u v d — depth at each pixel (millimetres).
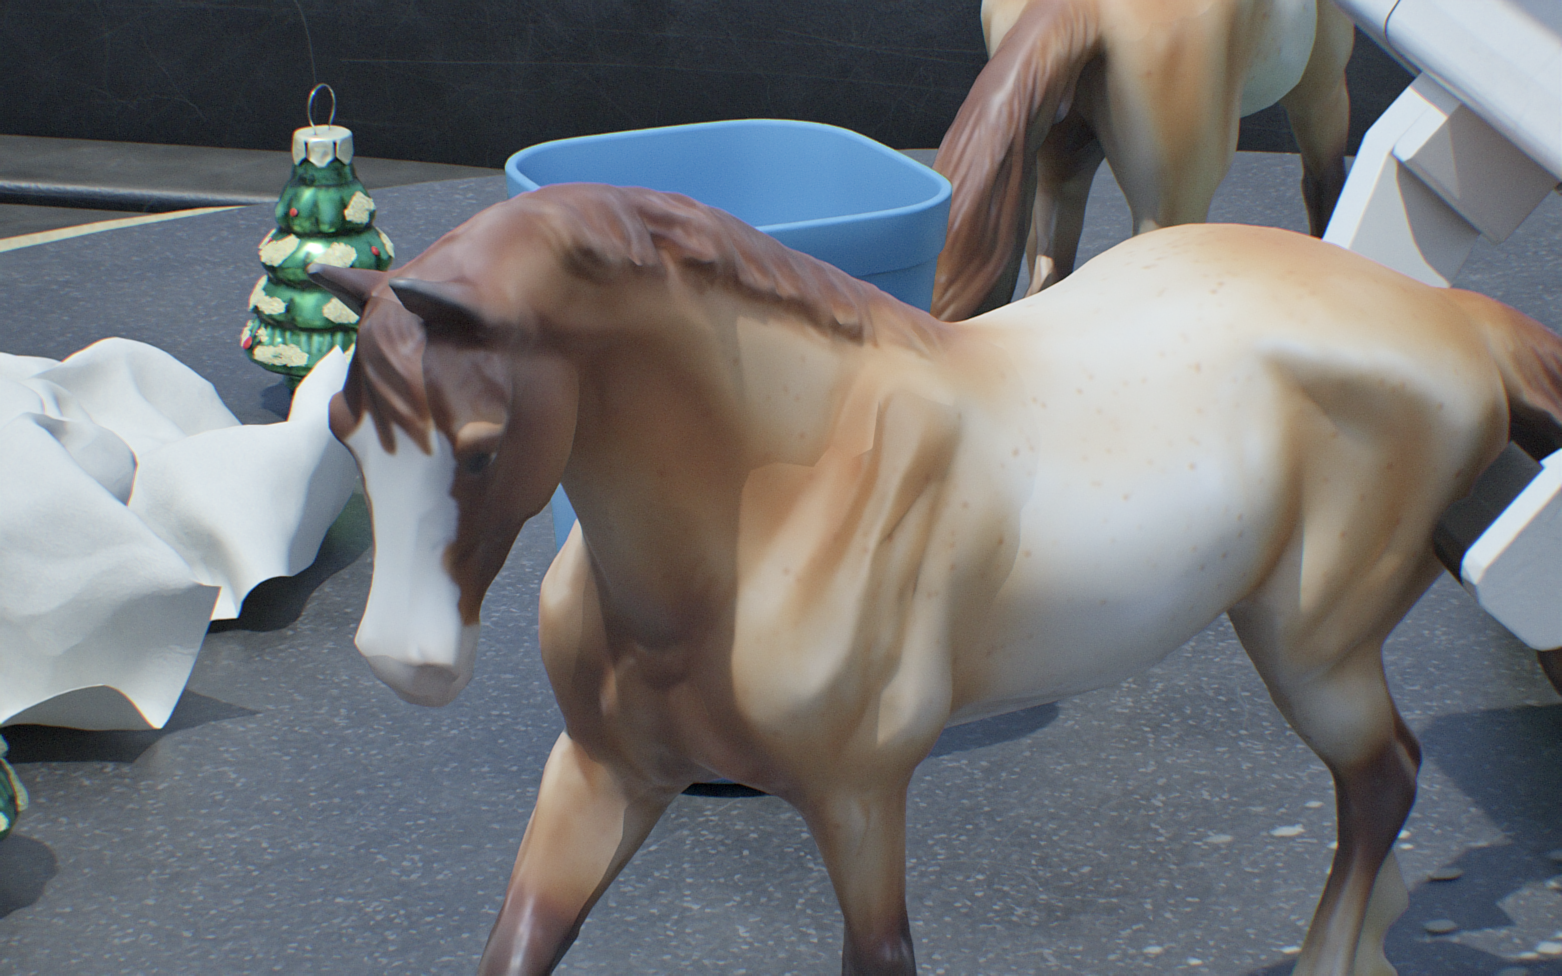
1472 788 647
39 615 657
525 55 1781
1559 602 487
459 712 675
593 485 437
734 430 440
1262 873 616
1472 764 656
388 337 403
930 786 646
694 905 603
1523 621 487
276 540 713
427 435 405
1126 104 698
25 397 729
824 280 449
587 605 461
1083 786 647
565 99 1780
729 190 664
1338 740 508
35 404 728
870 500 450
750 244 439
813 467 447
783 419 443
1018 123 682
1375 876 524
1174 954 589
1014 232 685
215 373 851
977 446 460
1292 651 494
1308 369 478
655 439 435
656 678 460
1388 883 562
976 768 654
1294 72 750
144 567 657
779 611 446
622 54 1765
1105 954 589
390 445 407
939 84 1716
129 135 1850
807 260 449
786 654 447
